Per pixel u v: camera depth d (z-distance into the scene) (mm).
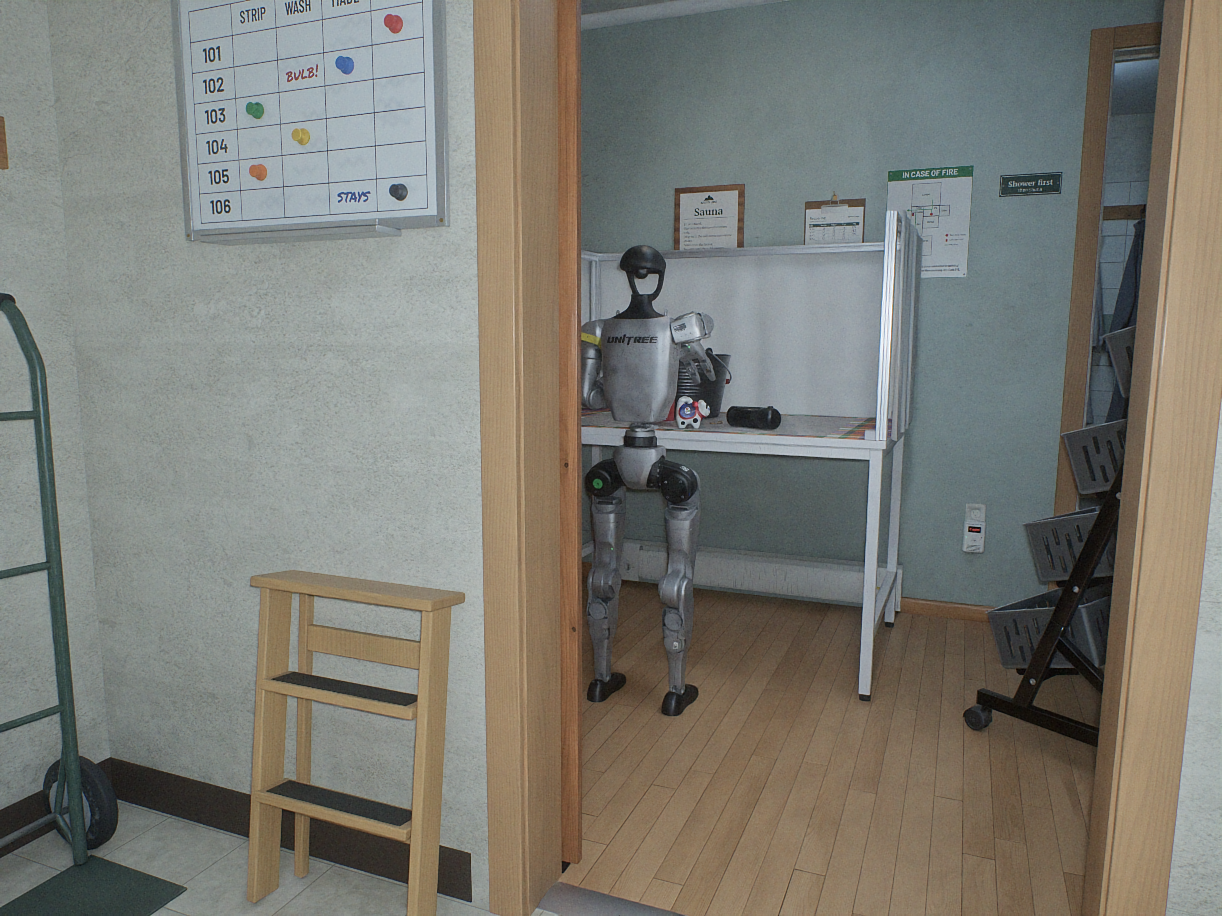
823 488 3460
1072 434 2154
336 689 1543
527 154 1409
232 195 1613
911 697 2581
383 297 1525
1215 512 1088
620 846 1812
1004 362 3147
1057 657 2237
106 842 1814
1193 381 1064
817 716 2448
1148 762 1140
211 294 1677
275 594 1610
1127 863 1166
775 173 3369
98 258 1782
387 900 1631
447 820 1626
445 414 1508
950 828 1883
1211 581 1100
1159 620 1113
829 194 3303
